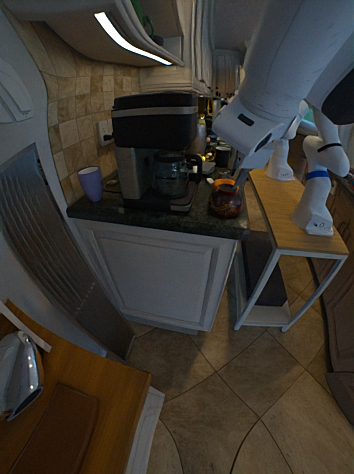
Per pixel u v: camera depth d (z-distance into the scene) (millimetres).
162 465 530
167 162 521
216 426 625
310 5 82
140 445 329
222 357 999
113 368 282
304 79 107
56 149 509
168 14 512
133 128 440
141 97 384
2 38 269
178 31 594
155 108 397
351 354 629
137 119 423
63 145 536
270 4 91
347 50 117
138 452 317
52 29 331
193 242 613
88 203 647
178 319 1042
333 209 1180
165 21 538
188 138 446
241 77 1666
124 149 485
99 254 787
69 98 465
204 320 958
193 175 679
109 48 378
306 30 86
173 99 377
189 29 621
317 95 145
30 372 181
